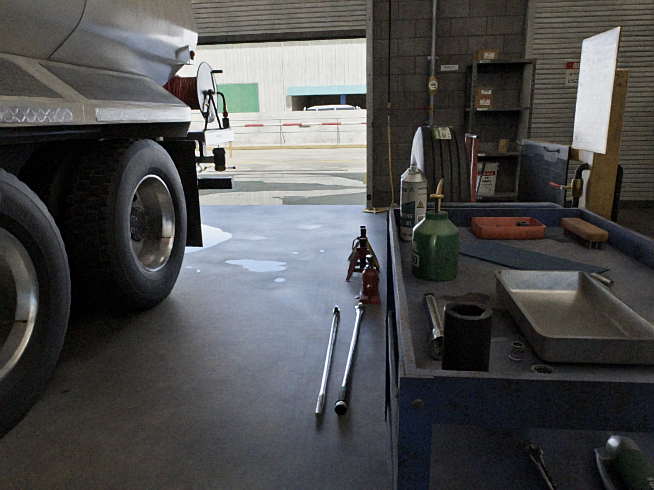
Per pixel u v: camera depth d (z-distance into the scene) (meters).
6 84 1.796
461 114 5.627
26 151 2.888
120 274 2.540
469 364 0.530
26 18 1.976
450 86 5.561
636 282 0.897
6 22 1.912
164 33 3.081
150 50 3.043
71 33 2.281
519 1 5.252
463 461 0.898
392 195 5.666
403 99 5.655
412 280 0.938
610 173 1.512
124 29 2.636
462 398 0.496
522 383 0.484
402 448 0.512
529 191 2.188
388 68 5.522
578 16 5.179
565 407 0.486
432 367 0.612
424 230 0.917
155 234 3.196
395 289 0.818
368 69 5.516
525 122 5.475
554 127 5.502
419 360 0.631
